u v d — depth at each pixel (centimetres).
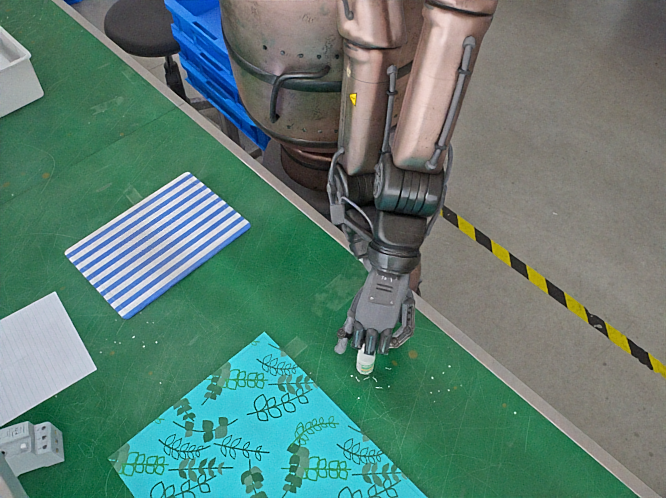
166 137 111.6
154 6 182.6
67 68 124.1
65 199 102.2
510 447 76.9
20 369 83.2
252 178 105.4
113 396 80.9
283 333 86.8
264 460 75.6
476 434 77.9
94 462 75.6
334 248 96.1
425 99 57.0
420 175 63.0
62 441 77.0
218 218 99.3
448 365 83.8
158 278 92.0
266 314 88.7
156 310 89.0
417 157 60.4
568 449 76.7
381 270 66.9
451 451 76.5
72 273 93.0
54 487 73.7
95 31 131.8
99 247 95.6
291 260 94.6
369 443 76.9
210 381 82.0
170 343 85.7
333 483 73.9
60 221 99.3
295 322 87.9
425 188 62.9
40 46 128.7
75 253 94.8
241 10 84.0
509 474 74.8
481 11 51.7
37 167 106.8
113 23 177.2
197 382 82.1
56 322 87.7
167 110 116.2
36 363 83.7
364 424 78.6
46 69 123.9
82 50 127.9
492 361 84.0
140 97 118.6
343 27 64.4
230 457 75.8
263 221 99.4
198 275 92.9
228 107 152.6
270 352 84.7
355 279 92.5
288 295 90.7
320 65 85.5
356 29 62.9
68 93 119.2
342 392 81.3
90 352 84.8
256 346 85.3
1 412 79.4
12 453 70.2
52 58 126.1
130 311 88.5
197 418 78.9
